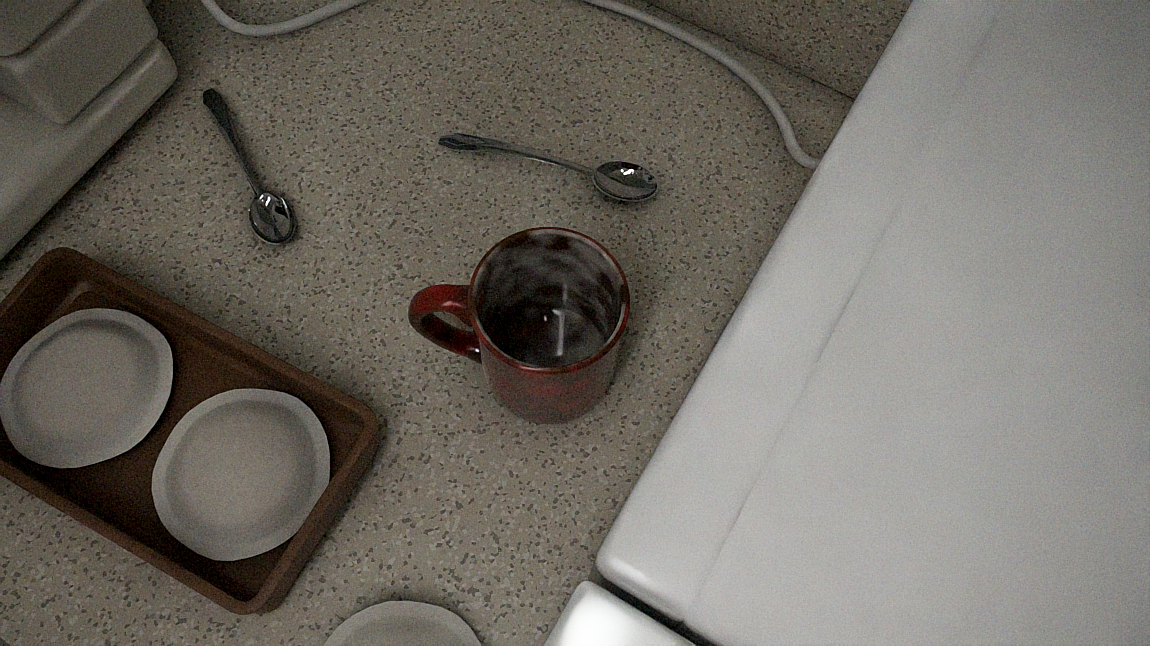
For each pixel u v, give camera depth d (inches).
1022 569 8.03
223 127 21.39
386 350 19.66
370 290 20.24
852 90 22.49
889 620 7.82
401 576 17.73
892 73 10.25
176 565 16.38
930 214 9.51
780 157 22.00
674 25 23.23
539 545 18.05
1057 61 10.39
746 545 8.05
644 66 23.02
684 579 7.91
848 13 20.59
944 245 9.36
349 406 17.68
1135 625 7.86
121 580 17.55
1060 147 9.90
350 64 22.79
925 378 8.75
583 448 18.88
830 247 9.31
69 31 18.37
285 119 22.05
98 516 16.99
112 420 18.05
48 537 17.84
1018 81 10.26
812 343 8.86
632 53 23.18
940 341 8.91
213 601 16.16
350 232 20.82
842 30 21.09
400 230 20.88
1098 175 9.77
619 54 23.15
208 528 17.30
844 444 8.45
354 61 22.83
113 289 19.45
